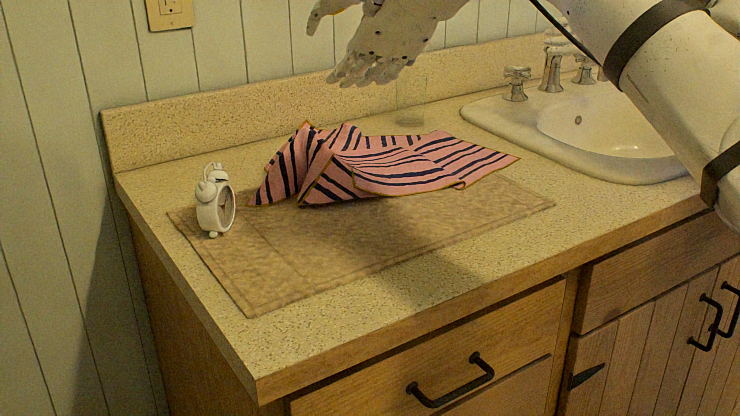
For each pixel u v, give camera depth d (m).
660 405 1.204
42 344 1.063
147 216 0.874
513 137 1.101
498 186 0.942
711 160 0.416
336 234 0.821
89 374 1.134
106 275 1.078
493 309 0.783
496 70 1.361
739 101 0.420
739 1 0.746
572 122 1.283
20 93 0.898
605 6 0.480
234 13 1.023
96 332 1.109
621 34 0.470
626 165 0.987
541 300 0.830
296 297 0.700
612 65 0.485
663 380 1.164
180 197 0.925
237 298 0.699
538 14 1.395
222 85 1.060
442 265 0.763
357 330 0.656
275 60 1.095
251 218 0.859
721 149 0.418
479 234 0.827
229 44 1.039
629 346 1.028
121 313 1.122
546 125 1.228
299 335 0.649
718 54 0.435
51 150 0.951
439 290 0.718
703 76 0.434
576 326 0.928
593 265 0.870
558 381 0.984
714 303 1.092
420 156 0.987
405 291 0.716
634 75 0.470
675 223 0.970
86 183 0.999
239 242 0.804
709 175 0.420
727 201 0.436
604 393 1.046
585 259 0.829
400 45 0.680
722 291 1.154
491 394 0.853
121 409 1.200
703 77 0.434
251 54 1.066
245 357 0.620
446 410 0.813
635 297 0.973
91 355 1.121
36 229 0.984
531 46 1.391
